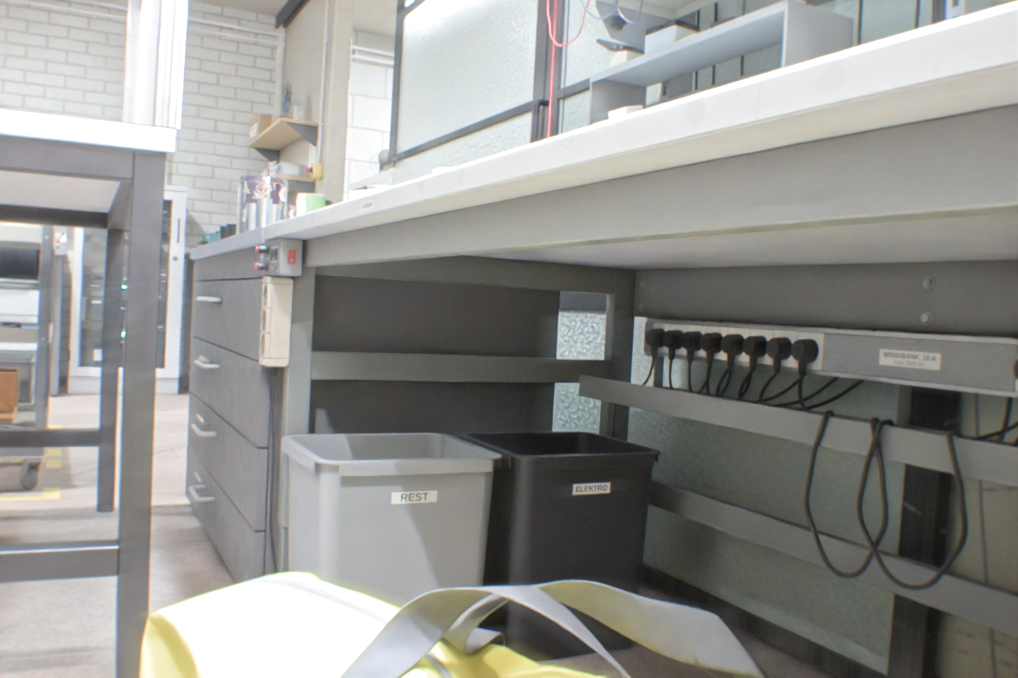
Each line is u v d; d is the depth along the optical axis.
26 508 2.299
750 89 0.448
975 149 0.388
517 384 1.807
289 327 1.528
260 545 1.589
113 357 2.304
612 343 1.840
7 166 1.172
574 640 1.517
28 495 2.445
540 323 1.824
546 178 0.671
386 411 1.683
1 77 5.026
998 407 1.267
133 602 1.274
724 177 0.541
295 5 5.243
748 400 1.581
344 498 1.310
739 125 0.457
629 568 1.556
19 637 1.444
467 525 1.405
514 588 0.650
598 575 1.528
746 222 0.522
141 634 1.281
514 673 0.760
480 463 1.394
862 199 0.445
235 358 1.814
